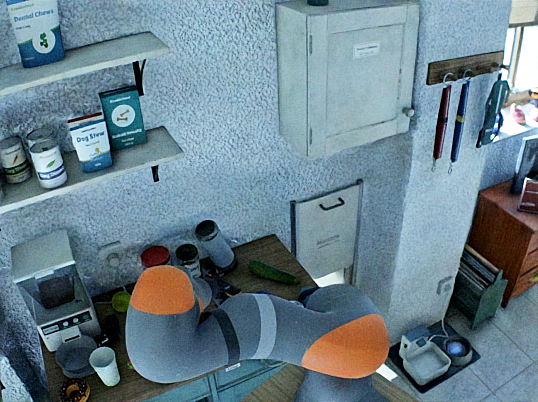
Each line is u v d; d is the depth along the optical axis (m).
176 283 0.903
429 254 2.215
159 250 1.677
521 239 2.377
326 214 2.047
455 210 2.133
